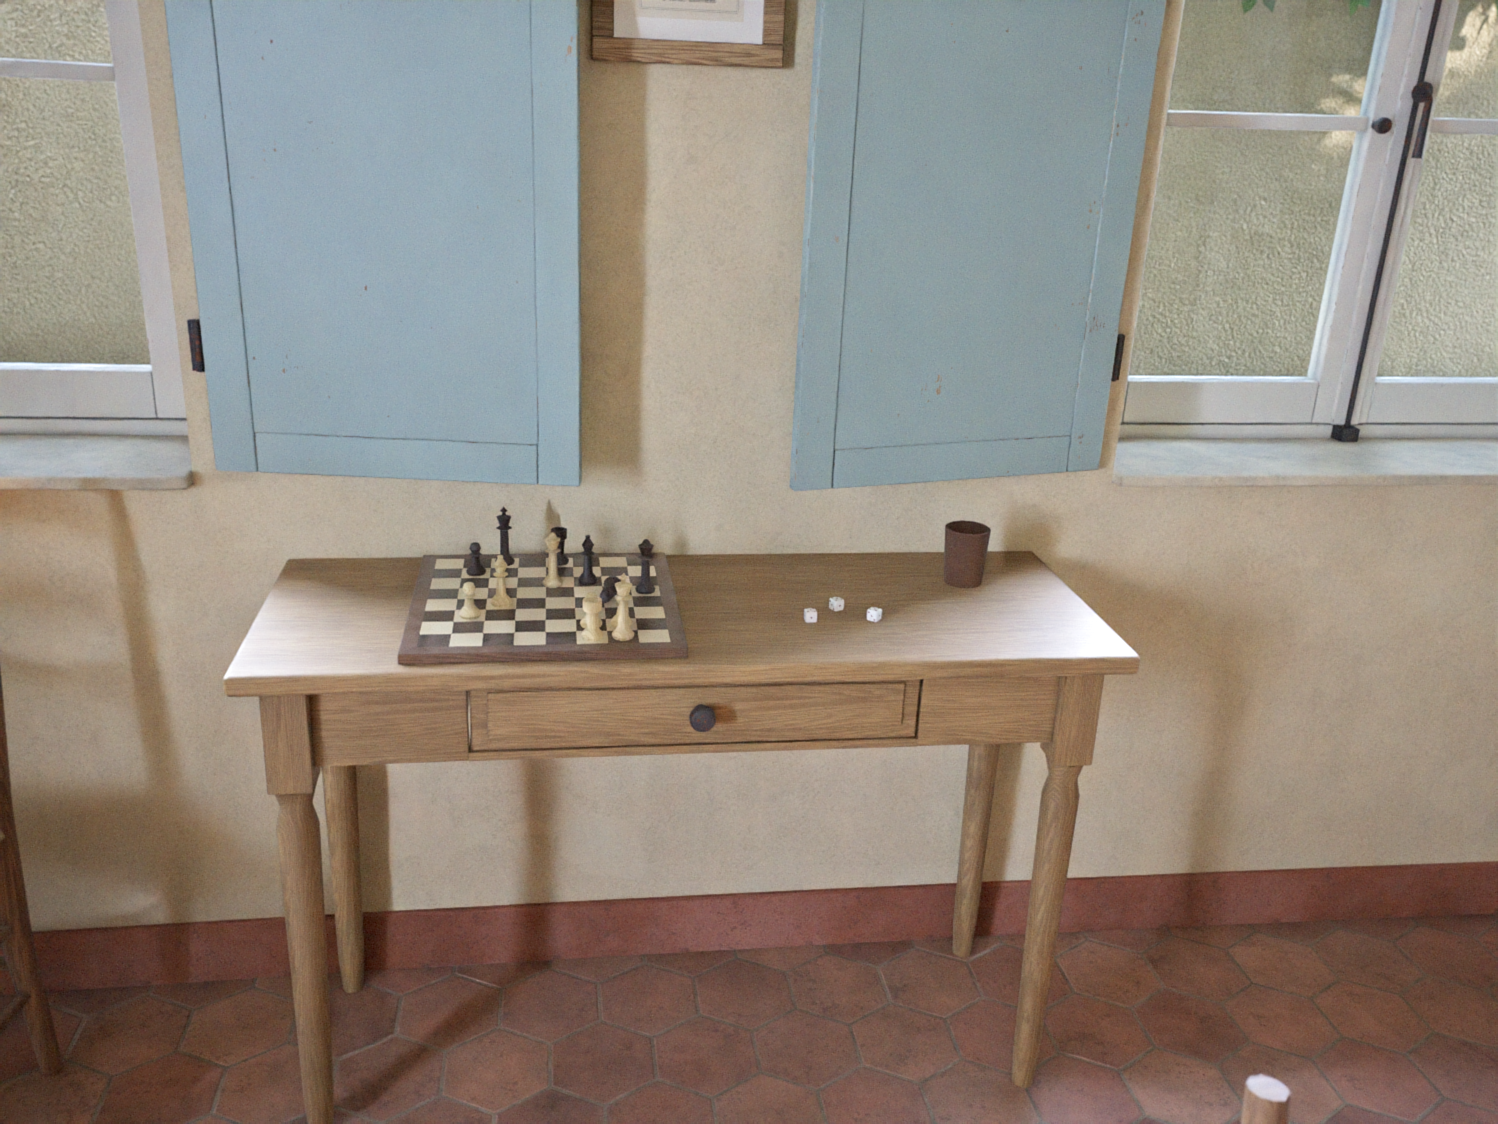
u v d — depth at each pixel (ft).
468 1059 6.640
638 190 6.058
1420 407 7.733
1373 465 7.160
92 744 6.613
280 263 5.809
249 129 5.621
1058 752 5.912
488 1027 6.864
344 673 5.212
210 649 6.528
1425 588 7.392
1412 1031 7.158
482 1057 6.657
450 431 6.056
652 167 6.032
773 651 5.571
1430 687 7.627
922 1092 6.549
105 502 6.210
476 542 6.126
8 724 6.517
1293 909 8.001
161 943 7.006
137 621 6.428
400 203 5.712
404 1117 6.267
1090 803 7.581
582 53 5.826
